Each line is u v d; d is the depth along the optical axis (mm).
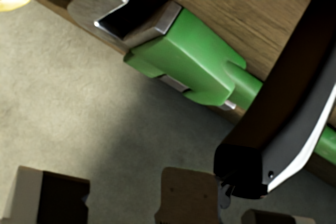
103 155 598
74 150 586
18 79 571
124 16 531
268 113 344
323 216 700
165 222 323
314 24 369
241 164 357
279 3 428
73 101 591
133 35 492
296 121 337
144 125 619
